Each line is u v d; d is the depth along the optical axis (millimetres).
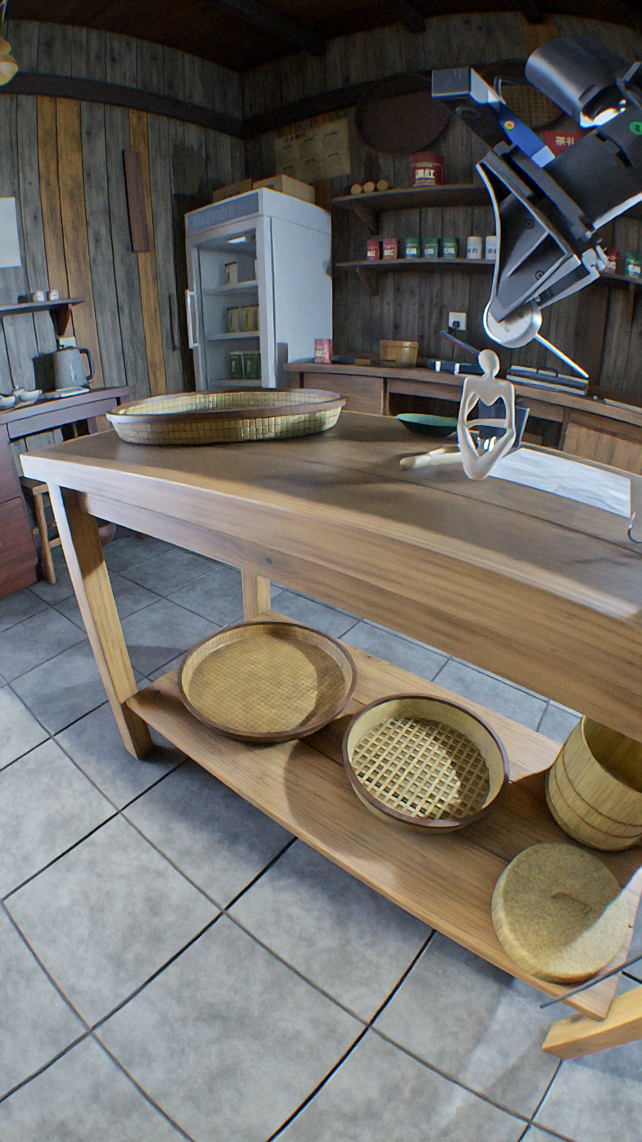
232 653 1069
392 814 651
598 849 584
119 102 1179
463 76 119
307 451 493
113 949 700
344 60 1108
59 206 1397
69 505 685
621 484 442
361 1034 572
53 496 689
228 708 920
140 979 657
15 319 1577
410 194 1377
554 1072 454
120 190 1537
